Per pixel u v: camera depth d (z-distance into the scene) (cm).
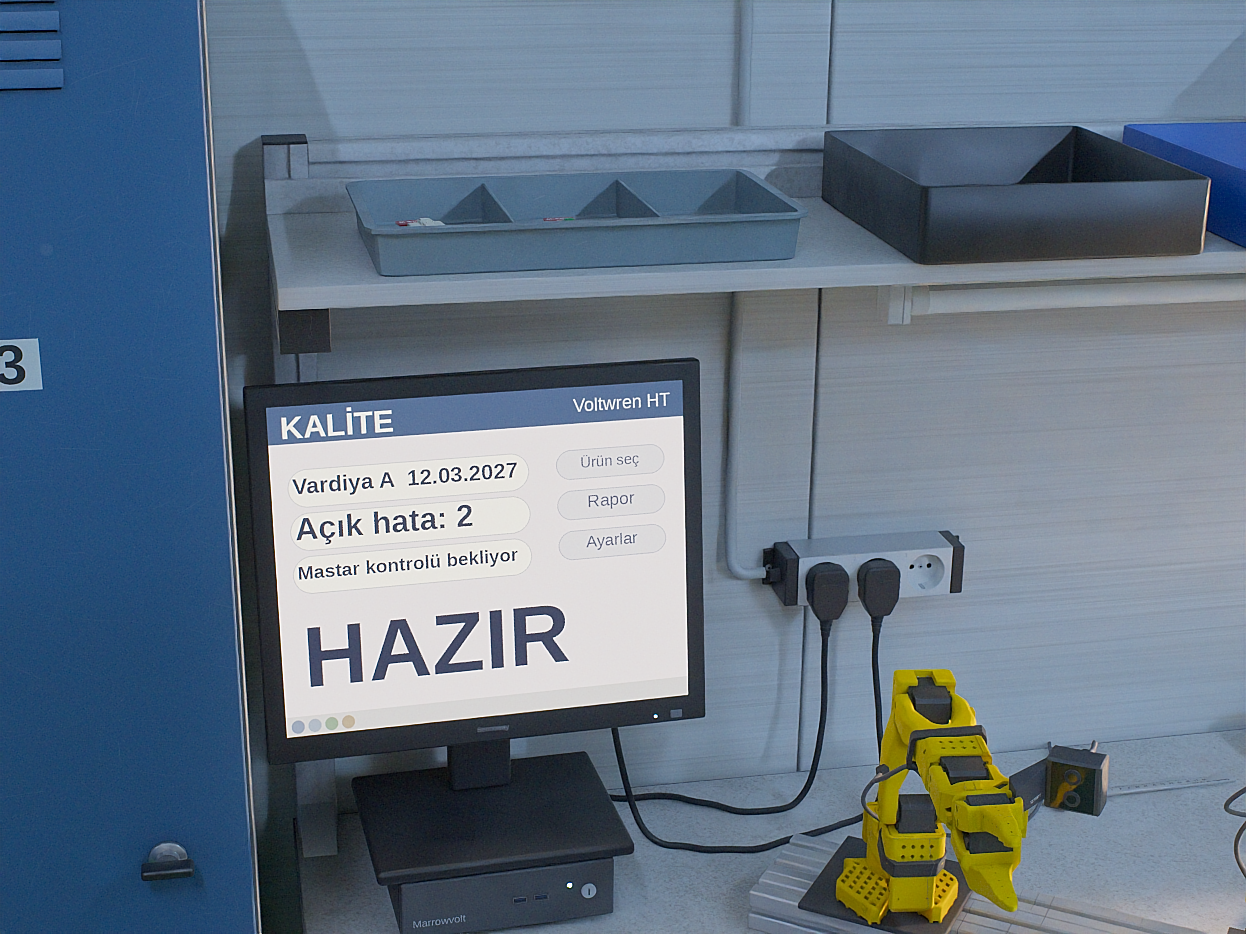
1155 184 157.2
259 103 174.1
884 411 197.1
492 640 176.0
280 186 170.6
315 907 181.7
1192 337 201.7
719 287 153.8
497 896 175.9
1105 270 160.3
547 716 178.8
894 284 156.9
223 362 131.6
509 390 171.9
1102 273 160.3
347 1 172.7
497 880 175.4
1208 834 196.1
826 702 199.1
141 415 129.4
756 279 154.2
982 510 203.3
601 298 186.9
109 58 121.4
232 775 139.6
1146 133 179.1
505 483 173.4
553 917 178.2
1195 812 200.4
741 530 198.3
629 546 177.6
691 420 176.9
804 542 199.1
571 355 188.2
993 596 207.1
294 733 172.9
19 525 130.2
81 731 136.1
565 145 175.9
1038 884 186.9
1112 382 201.5
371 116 176.6
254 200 176.9
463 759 185.1
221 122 174.0
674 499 177.8
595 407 174.2
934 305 170.1
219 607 135.1
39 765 136.3
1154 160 167.7
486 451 172.4
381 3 173.4
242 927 143.9
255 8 171.3
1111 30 188.6
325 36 173.4
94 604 133.2
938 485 201.2
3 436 128.0
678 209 172.0
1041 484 203.7
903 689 162.1
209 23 170.9
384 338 183.8
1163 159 166.4
